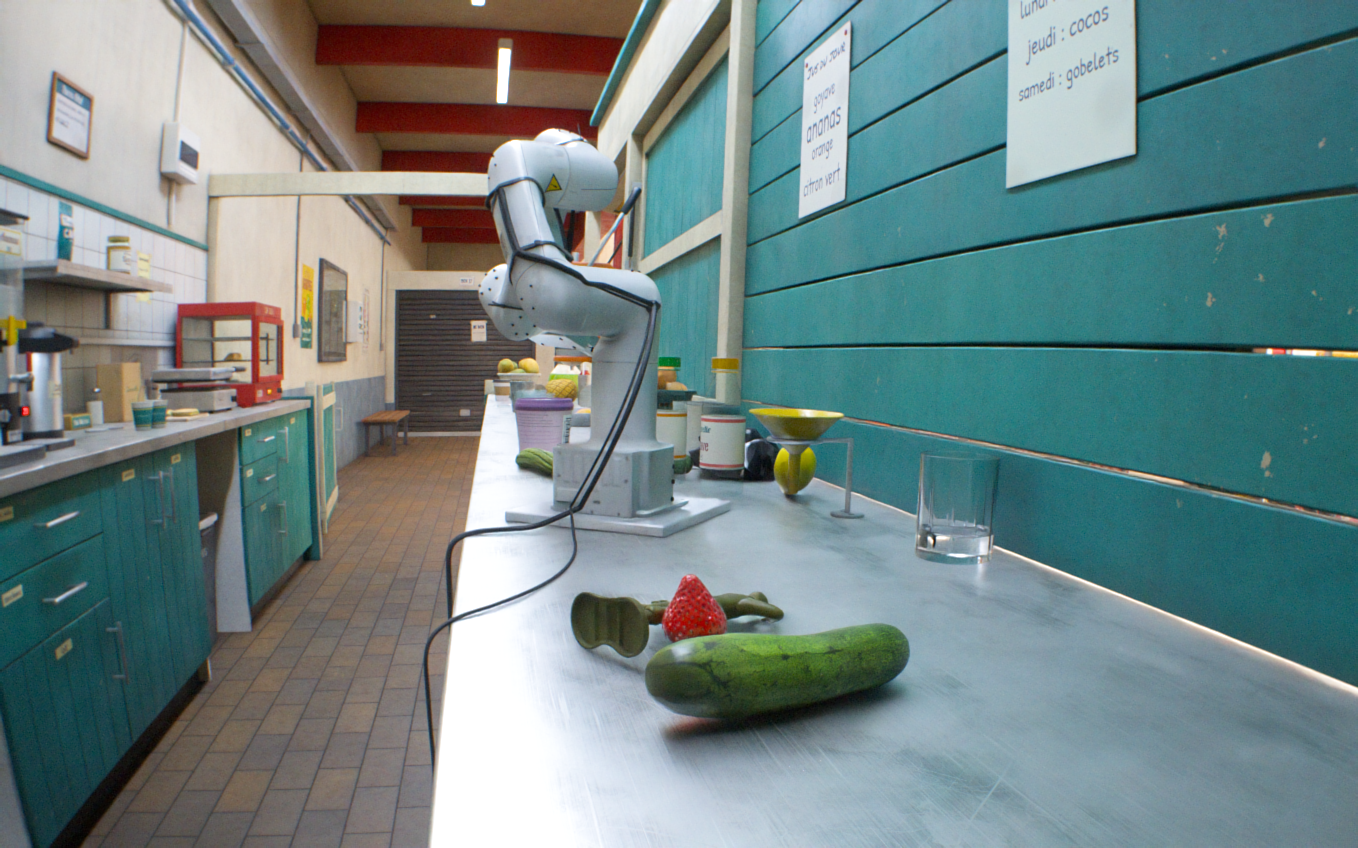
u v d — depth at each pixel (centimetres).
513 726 43.7
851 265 129.1
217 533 317.0
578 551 85.7
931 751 43.1
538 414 157.7
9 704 136.2
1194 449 65.0
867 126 122.2
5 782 135.7
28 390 178.7
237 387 368.6
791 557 87.0
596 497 98.6
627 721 45.4
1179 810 36.4
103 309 281.8
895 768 41.1
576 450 98.4
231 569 321.3
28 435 196.8
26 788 139.0
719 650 44.4
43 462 157.6
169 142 324.9
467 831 33.1
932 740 44.4
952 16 96.2
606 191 105.8
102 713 179.9
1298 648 55.1
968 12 92.7
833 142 133.3
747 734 44.5
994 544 94.2
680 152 258.7
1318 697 50.1
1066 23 75.5
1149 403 69.8
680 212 258.3
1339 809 35.5
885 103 115.3
